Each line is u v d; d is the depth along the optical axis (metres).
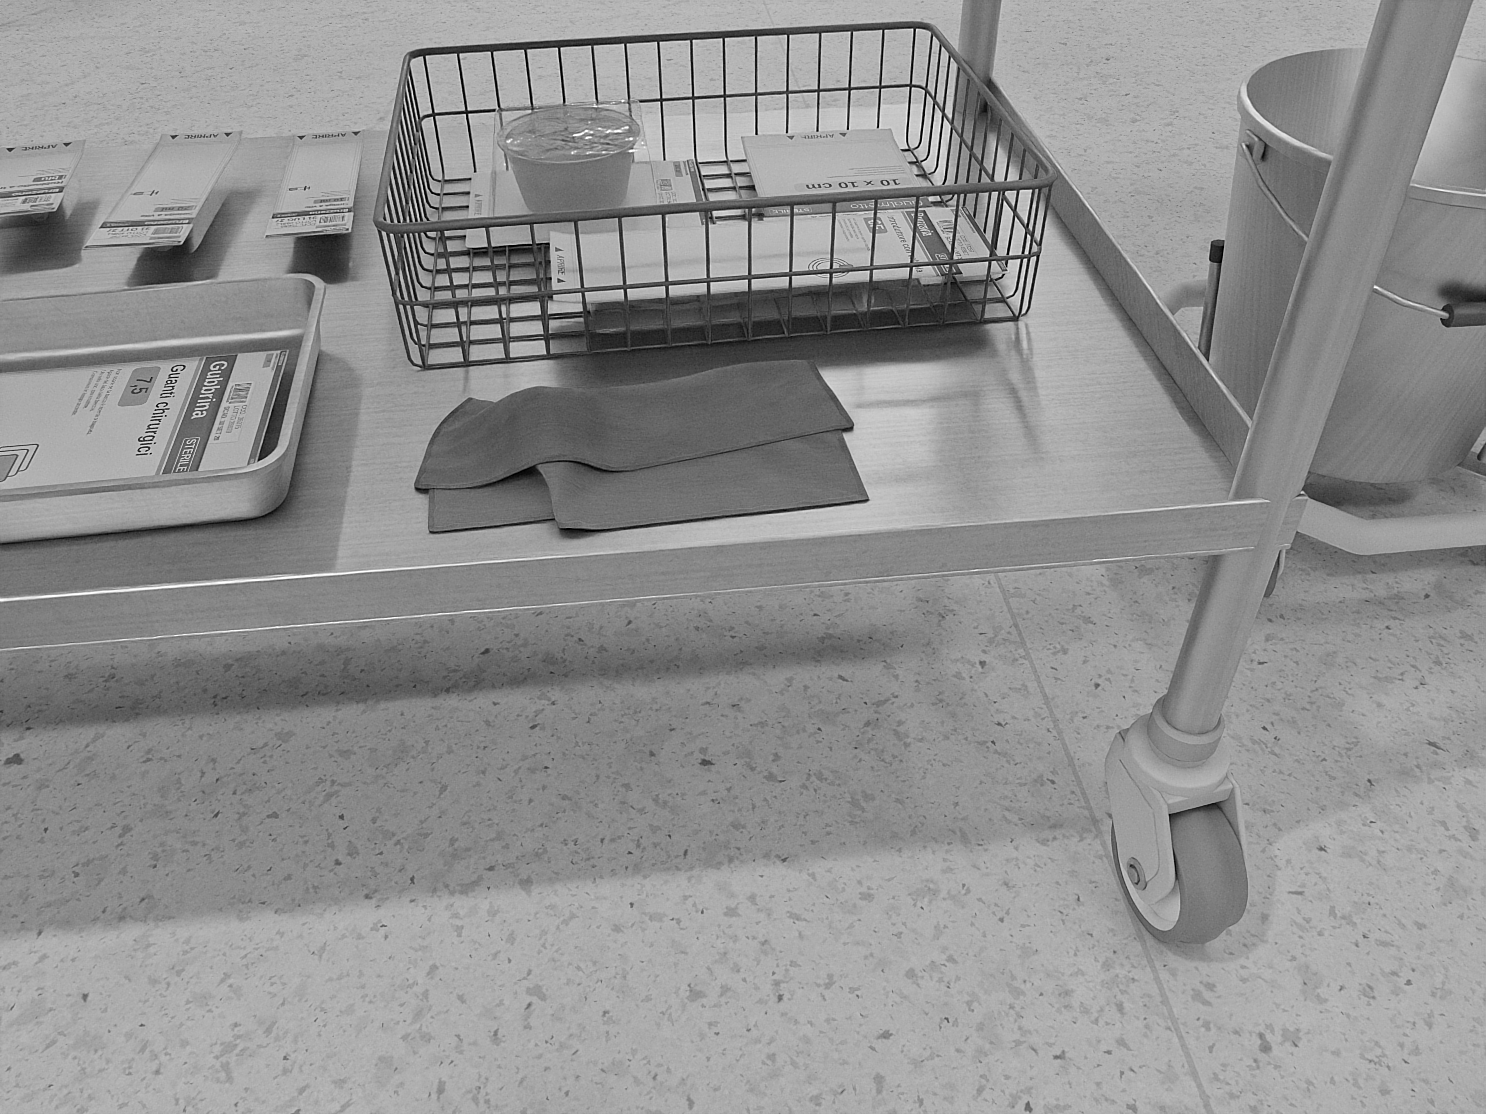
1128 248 1.513
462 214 0.913
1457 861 0.831
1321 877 0.823
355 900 0.812
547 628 1.008
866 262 0.783
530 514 0.641
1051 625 1.009
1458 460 1.016
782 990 0.763
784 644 0.993
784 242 0.804
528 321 0.794
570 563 0.575
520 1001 0.757
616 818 0.863
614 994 0.761
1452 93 1.026
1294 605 1.025
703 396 0.717
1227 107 1.867
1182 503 0.649
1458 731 0.919
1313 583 1.046
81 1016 0.748
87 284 0.836
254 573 0.609
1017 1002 0.756
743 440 0.689
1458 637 0.996
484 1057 0.730
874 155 0.950
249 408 0.699
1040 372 0.746
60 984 0.765
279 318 0.769
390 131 0.780
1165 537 0.610
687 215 0.897
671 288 0.758
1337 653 0.983
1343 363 0.555
